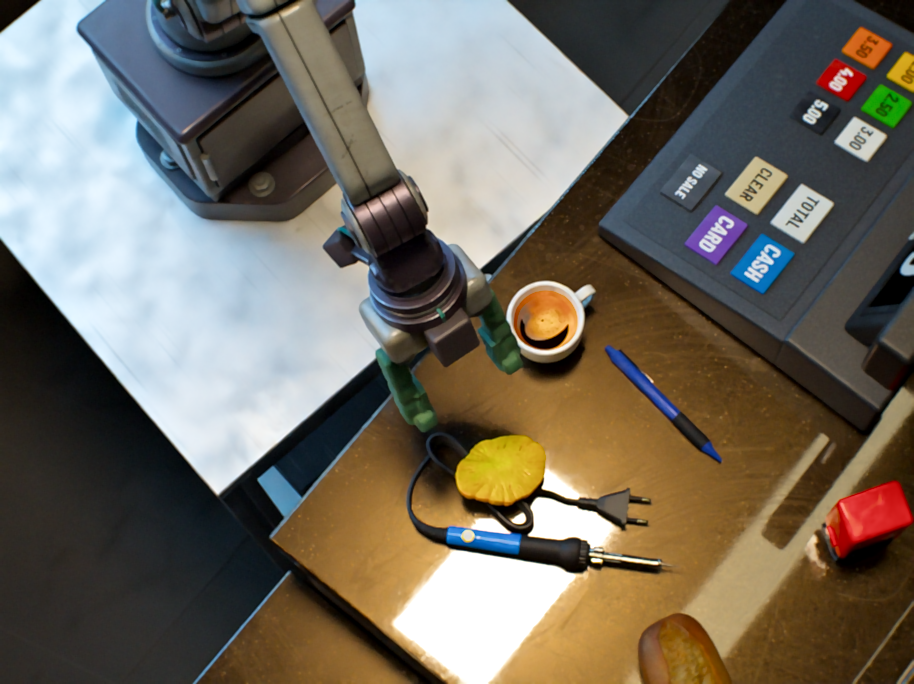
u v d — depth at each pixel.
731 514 1.455
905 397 1.477
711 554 1.445
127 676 2.339
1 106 1.721
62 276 1.660
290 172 1.631
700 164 1.510
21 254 1.670
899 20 1.588
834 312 1.426
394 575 1.454
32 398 2.467
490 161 1.673
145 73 1.482
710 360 1.497
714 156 1.513
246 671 1.575
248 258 1.655
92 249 1.667
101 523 2.406
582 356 1.504
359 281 1.642
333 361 1.620
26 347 2.491
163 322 1.640
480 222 1.654
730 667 1.415
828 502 1.453
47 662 2.349
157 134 1.555
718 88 1.543
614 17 2.604
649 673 1.382
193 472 2.422
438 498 1.472
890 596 1.426
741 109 1.528
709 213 1.488
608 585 1.442
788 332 1.427
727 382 1.490
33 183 1.692
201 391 1.618
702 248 1.474
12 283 2.523
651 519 1.457
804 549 1.442
